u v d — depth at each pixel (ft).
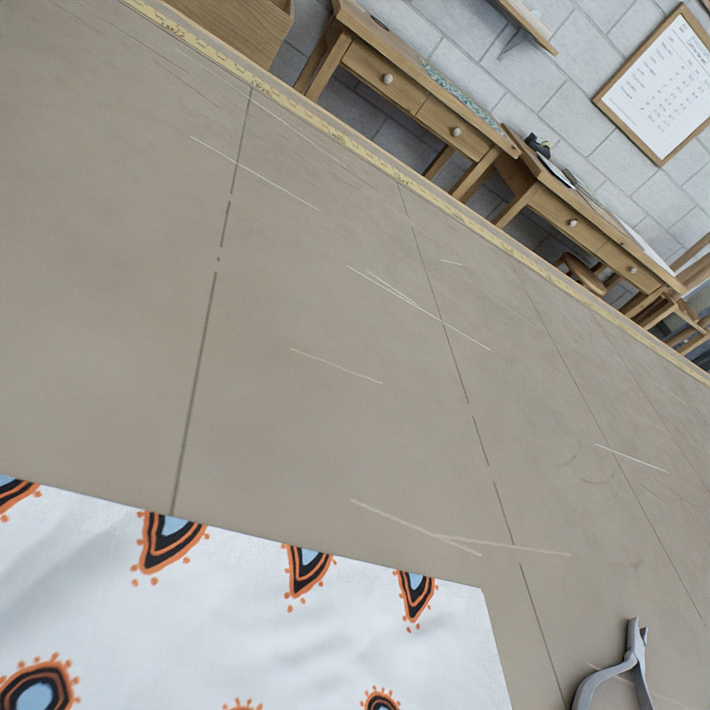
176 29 1.903
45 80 1.167
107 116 1.225
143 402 0.767
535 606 0.997
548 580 1.076
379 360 1.244
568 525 1.271
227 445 0.809
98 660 0.526
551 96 7.775
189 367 0.867
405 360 1.319
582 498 1.409
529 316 2.201
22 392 0.665
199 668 0.577
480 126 6.382
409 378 1.273
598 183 8.906
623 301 11.000
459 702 0.751
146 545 0.631
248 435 0.848
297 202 1.549
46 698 0.483
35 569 0.545
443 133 6.589
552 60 7.407
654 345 3.494
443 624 0.828
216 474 0.762
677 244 10.022
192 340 0.912
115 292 0.876
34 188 0.921
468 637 0.842
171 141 1.332
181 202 1.176
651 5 7.002
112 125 1.213
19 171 0.926
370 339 1.282
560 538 1.210
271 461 0.841
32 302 0.763
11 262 0.787
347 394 1.081
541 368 1.877
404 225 1.996
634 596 1.239
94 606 0.555
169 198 1.157
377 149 2.490
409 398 1.214
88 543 0.593
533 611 0.984
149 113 1.360
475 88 7.589
